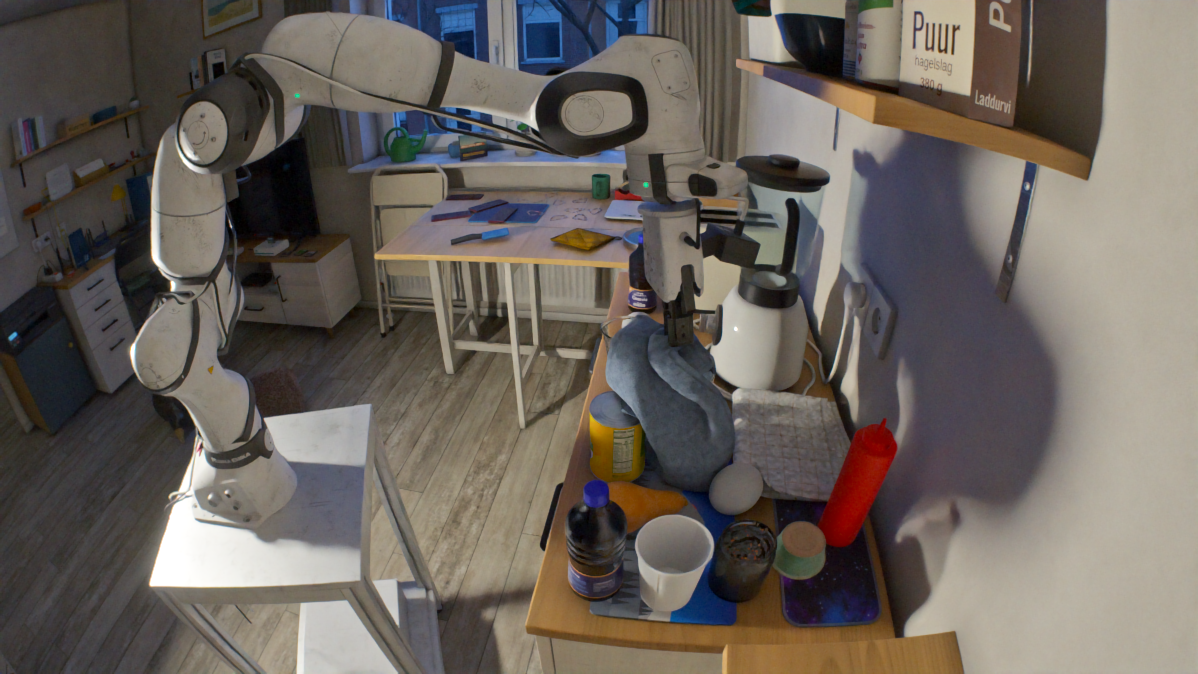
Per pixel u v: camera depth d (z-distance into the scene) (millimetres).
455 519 1704
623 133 504
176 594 610
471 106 589
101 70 2078
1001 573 317
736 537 529
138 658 1027
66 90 1834
